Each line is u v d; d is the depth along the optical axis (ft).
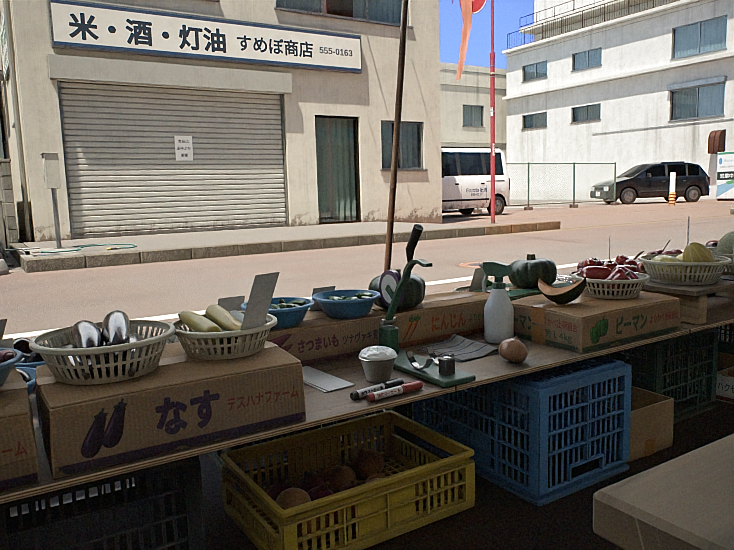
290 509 4.191
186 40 34.426
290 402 3.822
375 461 5.502
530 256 6.773
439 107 44.422
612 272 5.847
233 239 29.464
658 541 0.841
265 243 27.320
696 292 6.032
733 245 6.983
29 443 3.094
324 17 39.053
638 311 5.598
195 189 36.146
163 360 3.901
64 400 3.221
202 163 36.235
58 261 23.055
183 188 35.764
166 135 34.991
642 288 6.514
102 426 3.267
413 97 43.163
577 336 5.266
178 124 35.281
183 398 3.469
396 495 4.678
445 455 6.079
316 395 4.371
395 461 5.924
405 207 43.676
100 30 32.111
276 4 37.559
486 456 5.619
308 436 5.523
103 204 33.621
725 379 7.356
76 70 31.654
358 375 4.817
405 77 42.661
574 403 5.268
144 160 34.494
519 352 4.933
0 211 31.874
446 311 5.844
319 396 4.348
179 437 3.482
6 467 3.044
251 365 3.742
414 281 5.639
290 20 37.883
